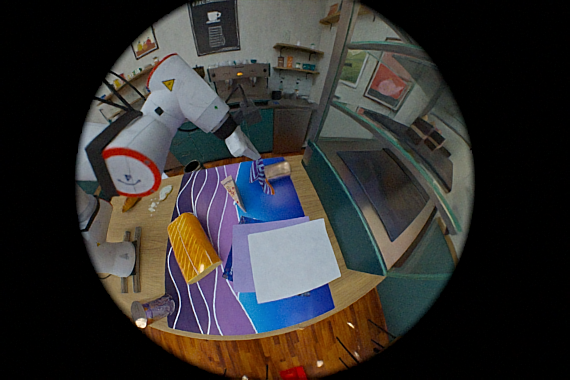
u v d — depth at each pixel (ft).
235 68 2.508
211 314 0.525
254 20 1.769
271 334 0.467
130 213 0.944
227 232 1.017
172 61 0.221
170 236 0.749
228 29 1.863
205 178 1.415
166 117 0.366
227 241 0.963
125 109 0.198
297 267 0.843
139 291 0.423
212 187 1.337
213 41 2.097
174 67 0.241
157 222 0.965
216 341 1.292
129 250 0.563
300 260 0.882
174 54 0.214
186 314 0.467
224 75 2.603
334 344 1.254
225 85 3.227
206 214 1.113
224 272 0.781
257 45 2.682
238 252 0.907
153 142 0.274
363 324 1.509
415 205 0.680
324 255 0.907
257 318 0.556
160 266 0.682
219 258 0.790
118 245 0.475
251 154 0.892
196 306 0.541
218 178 1.429
